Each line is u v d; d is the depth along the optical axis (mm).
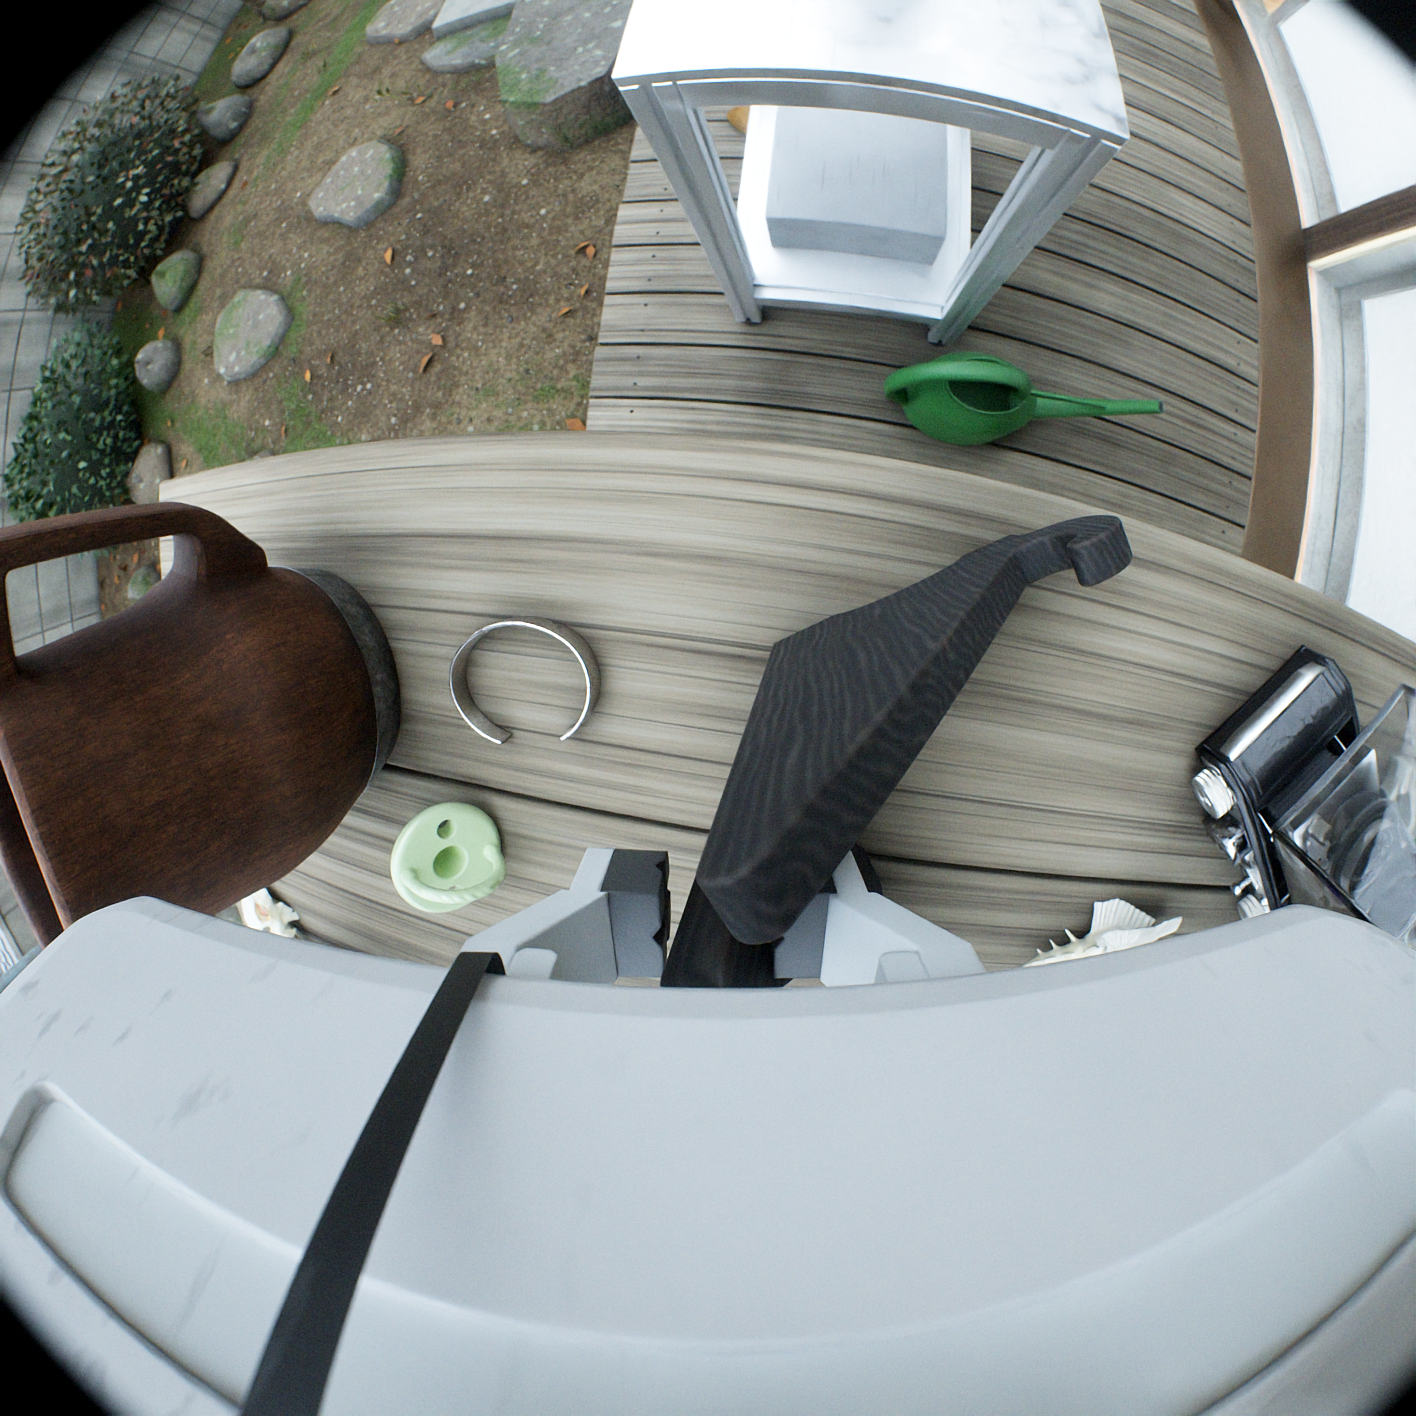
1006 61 172
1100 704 195
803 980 255
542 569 202
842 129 479
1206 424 745
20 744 62
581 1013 50
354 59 705
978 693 200
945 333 730
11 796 84
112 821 88
